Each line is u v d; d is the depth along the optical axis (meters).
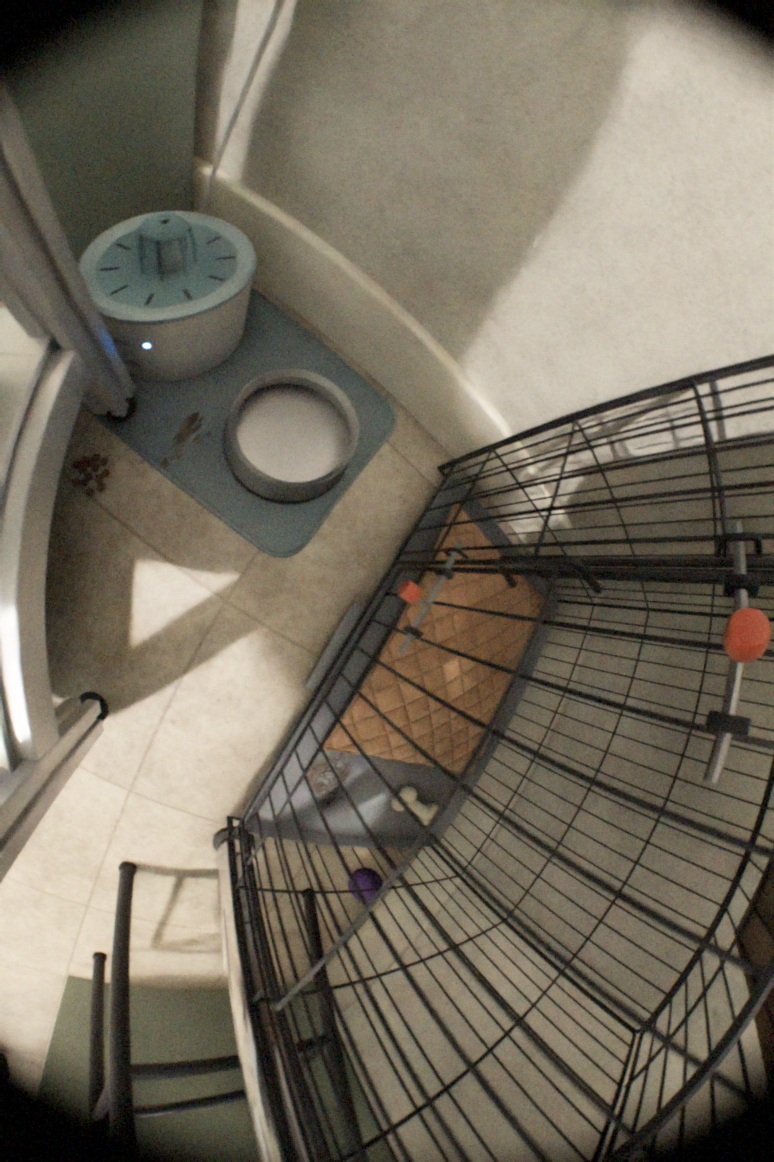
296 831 0.294
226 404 0.274
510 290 0.195
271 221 0.180
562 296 0.175
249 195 0.150
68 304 0.072
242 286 0.176
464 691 0.410
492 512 0.510
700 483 0.234
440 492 0.395
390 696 0.355
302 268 0.238
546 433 0.333
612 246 0.113
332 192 0.148
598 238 0.113
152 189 0.099
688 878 0.145
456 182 0.117
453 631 0.400
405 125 0.078
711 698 0.271
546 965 0.165
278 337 0.297
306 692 0.336
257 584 0.307
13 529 0.087
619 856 0.232
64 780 0.103
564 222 0.115
